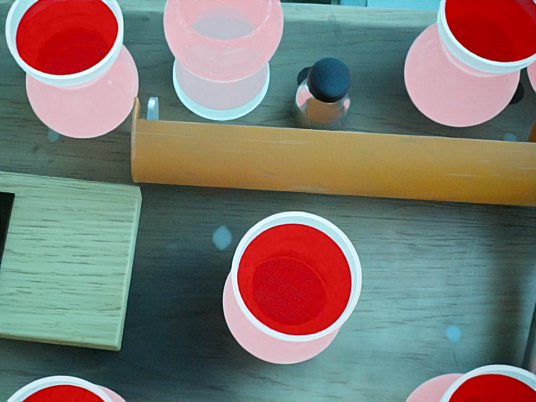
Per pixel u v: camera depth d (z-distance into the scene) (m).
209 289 0.435
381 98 0.473
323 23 0.490
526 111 0.471
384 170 0.407
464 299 0.435
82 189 0.434
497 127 0.468
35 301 0.413
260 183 0.419
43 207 0.430
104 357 0.422
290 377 0.420
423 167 0.406
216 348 0.424
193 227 0.447
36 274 0.418
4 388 0.418
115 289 0.416
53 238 0.424
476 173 0.406
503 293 0.436
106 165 0.458
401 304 0.433
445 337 0.428
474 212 0.451
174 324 0.428
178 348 0.424
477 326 0.430
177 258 0.440
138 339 0.426
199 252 0.441
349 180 0.412
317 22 0.490
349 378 0.421
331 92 0.421
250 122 0.468
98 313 0.412
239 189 0.454
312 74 0.424
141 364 0.421
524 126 0.468
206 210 0.450
